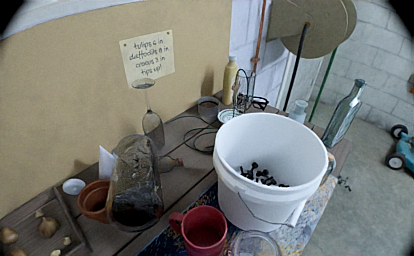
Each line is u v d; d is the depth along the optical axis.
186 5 0.559
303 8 0.849
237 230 0.442
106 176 0.522
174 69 0.645
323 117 2.236
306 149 0.418
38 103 0.396
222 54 0.793
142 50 0.528
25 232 0.411
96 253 0.399
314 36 0.884
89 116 0.504
